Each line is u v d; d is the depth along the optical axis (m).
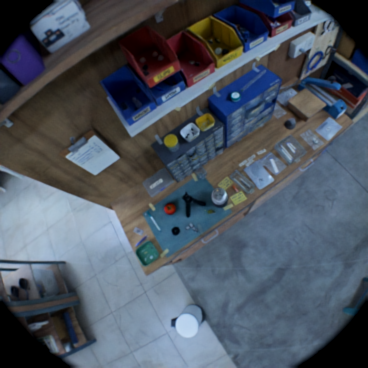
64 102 0.581
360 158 1.710
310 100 1.100
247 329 1.436
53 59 0.312
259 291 1.524
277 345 1.339
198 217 1.055
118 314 1.679
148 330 1.580
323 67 1.386
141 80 0.572
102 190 1.064
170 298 1.647
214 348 1.430
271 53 0.939
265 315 1.446
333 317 1.311
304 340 1.302
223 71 0.582
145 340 1.553
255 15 0.555
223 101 0.917
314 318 1.350
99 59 0.541
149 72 0.538
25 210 2.350
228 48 0.614
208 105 1.004
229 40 0.594
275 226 1.681
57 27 0.291
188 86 0.580
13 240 2.227
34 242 2.145
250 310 1.485
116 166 0.974
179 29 0.599
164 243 1.043
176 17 0.561
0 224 2.374
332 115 1.081
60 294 1.723
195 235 1.024
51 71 0.301
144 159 1.060
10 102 0.297
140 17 0.312
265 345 1.360
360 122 1.833
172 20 0.562
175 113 0.914
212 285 1.618
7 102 0.301
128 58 0.529
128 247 1.892
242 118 1.001
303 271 1.502
